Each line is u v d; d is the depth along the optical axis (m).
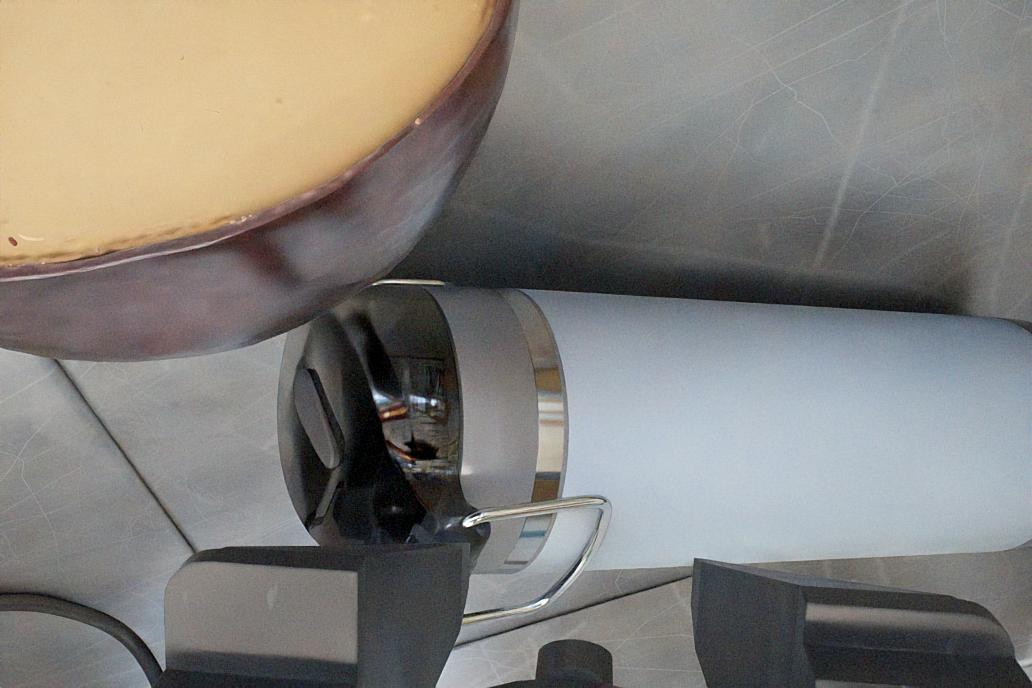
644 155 0.336
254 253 0.168
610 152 0.332
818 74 0.329
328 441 0.308
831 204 0.369
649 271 0.372
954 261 0.403
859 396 0.341
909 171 0.366
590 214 0.348
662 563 0.339
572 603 0.517
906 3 0.318
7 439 0.362
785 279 0.390
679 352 0.323
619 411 0.307
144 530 0.410
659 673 0.496
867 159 0.358
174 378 0.359
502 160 0.326
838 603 0.166
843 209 0.372
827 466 0.334
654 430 0.311
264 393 0.373
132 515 0.403
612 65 0.311
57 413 0.358
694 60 0.316
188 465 0.390
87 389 0.354
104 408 0.361
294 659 0.175
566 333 0.312
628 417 0.308
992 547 0.389
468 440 0.290
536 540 0.308
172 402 0.366
